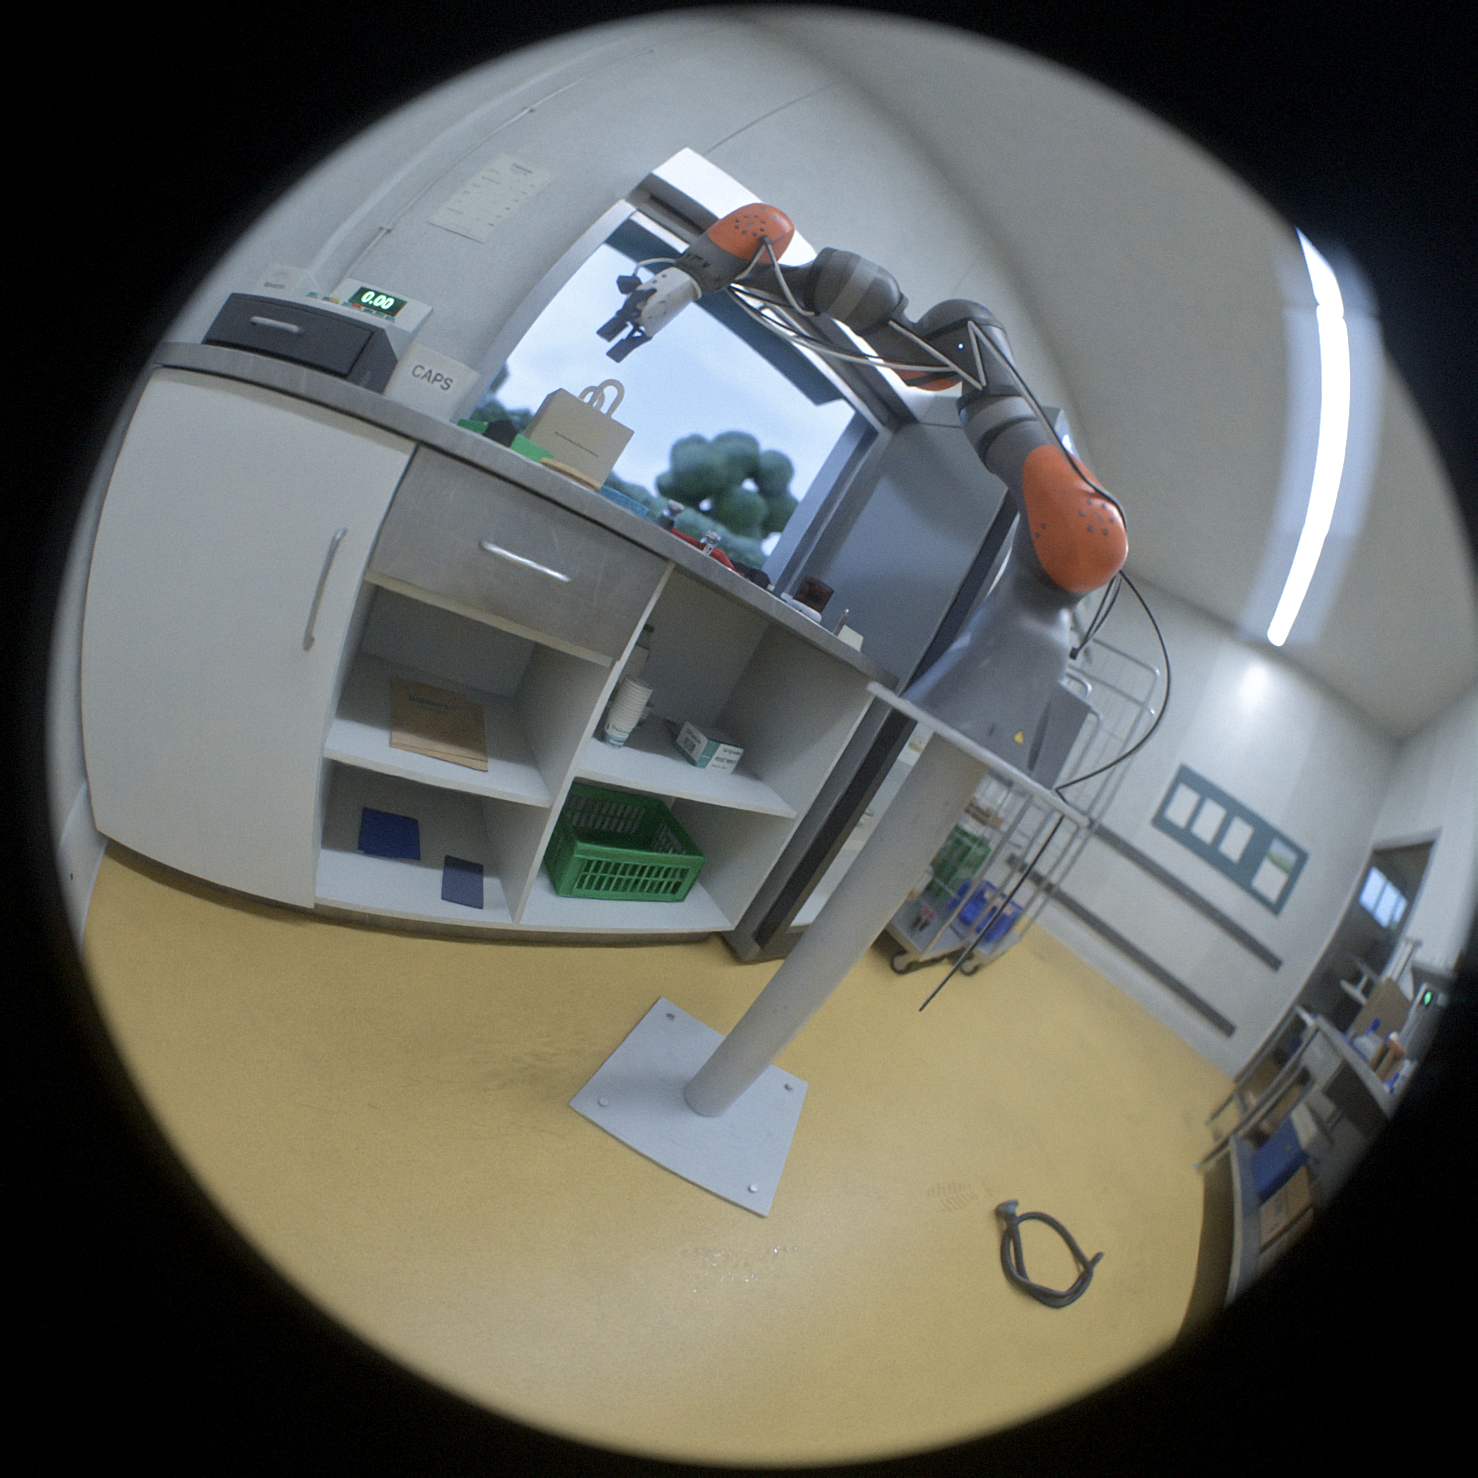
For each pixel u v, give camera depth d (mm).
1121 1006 2563
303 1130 277
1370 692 1528
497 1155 502
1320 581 1491
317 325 254
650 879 1250
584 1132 648
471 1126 525
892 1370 247
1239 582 2341
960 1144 976
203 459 206
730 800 1158
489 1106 586
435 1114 499
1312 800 2083
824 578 1535
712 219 727
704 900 1447
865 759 1298
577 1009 936
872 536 1437
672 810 1707
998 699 594
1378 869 2362
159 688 267
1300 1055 745
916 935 1853
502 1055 708
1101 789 1831
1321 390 547
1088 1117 1222
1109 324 1352
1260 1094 1668
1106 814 3475
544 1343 186
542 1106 653
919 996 1719
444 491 500
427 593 577
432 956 808
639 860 1197
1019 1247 568
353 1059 473
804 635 984
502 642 1112
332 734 589
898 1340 332
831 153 762
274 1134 220
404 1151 393
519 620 658
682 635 1424
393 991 663
